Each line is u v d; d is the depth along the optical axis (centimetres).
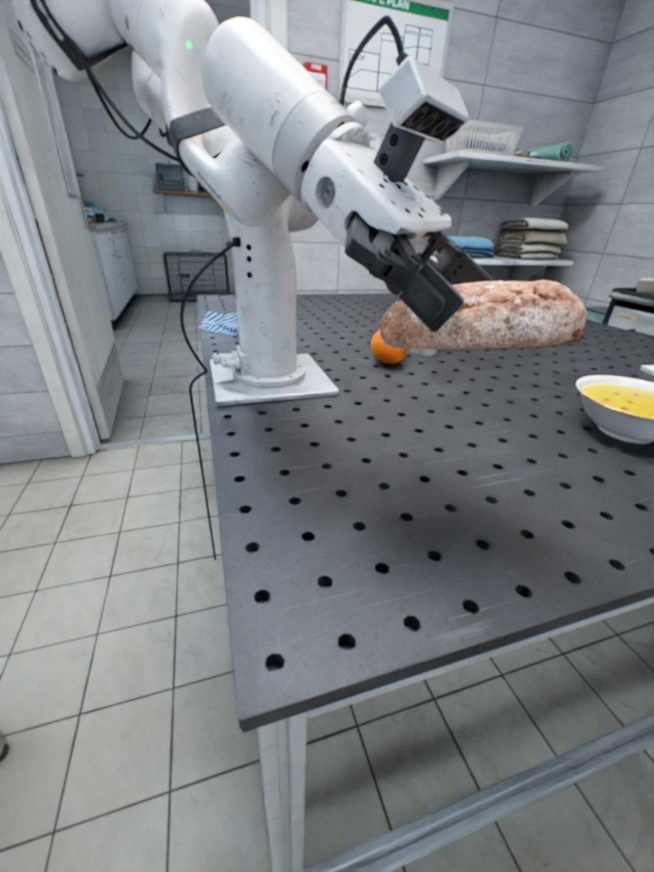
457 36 147.4
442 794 79.2
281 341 60.4
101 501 154.0
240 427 51.9
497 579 31.3
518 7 148.8
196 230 515.5
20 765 80.5
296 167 30.8
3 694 92.1
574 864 71.2
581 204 185.9
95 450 184.5
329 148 28.3
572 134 178.5
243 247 53.5
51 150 165.5
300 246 166.7
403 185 31.0
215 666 99.7
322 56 138.3
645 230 160.9
